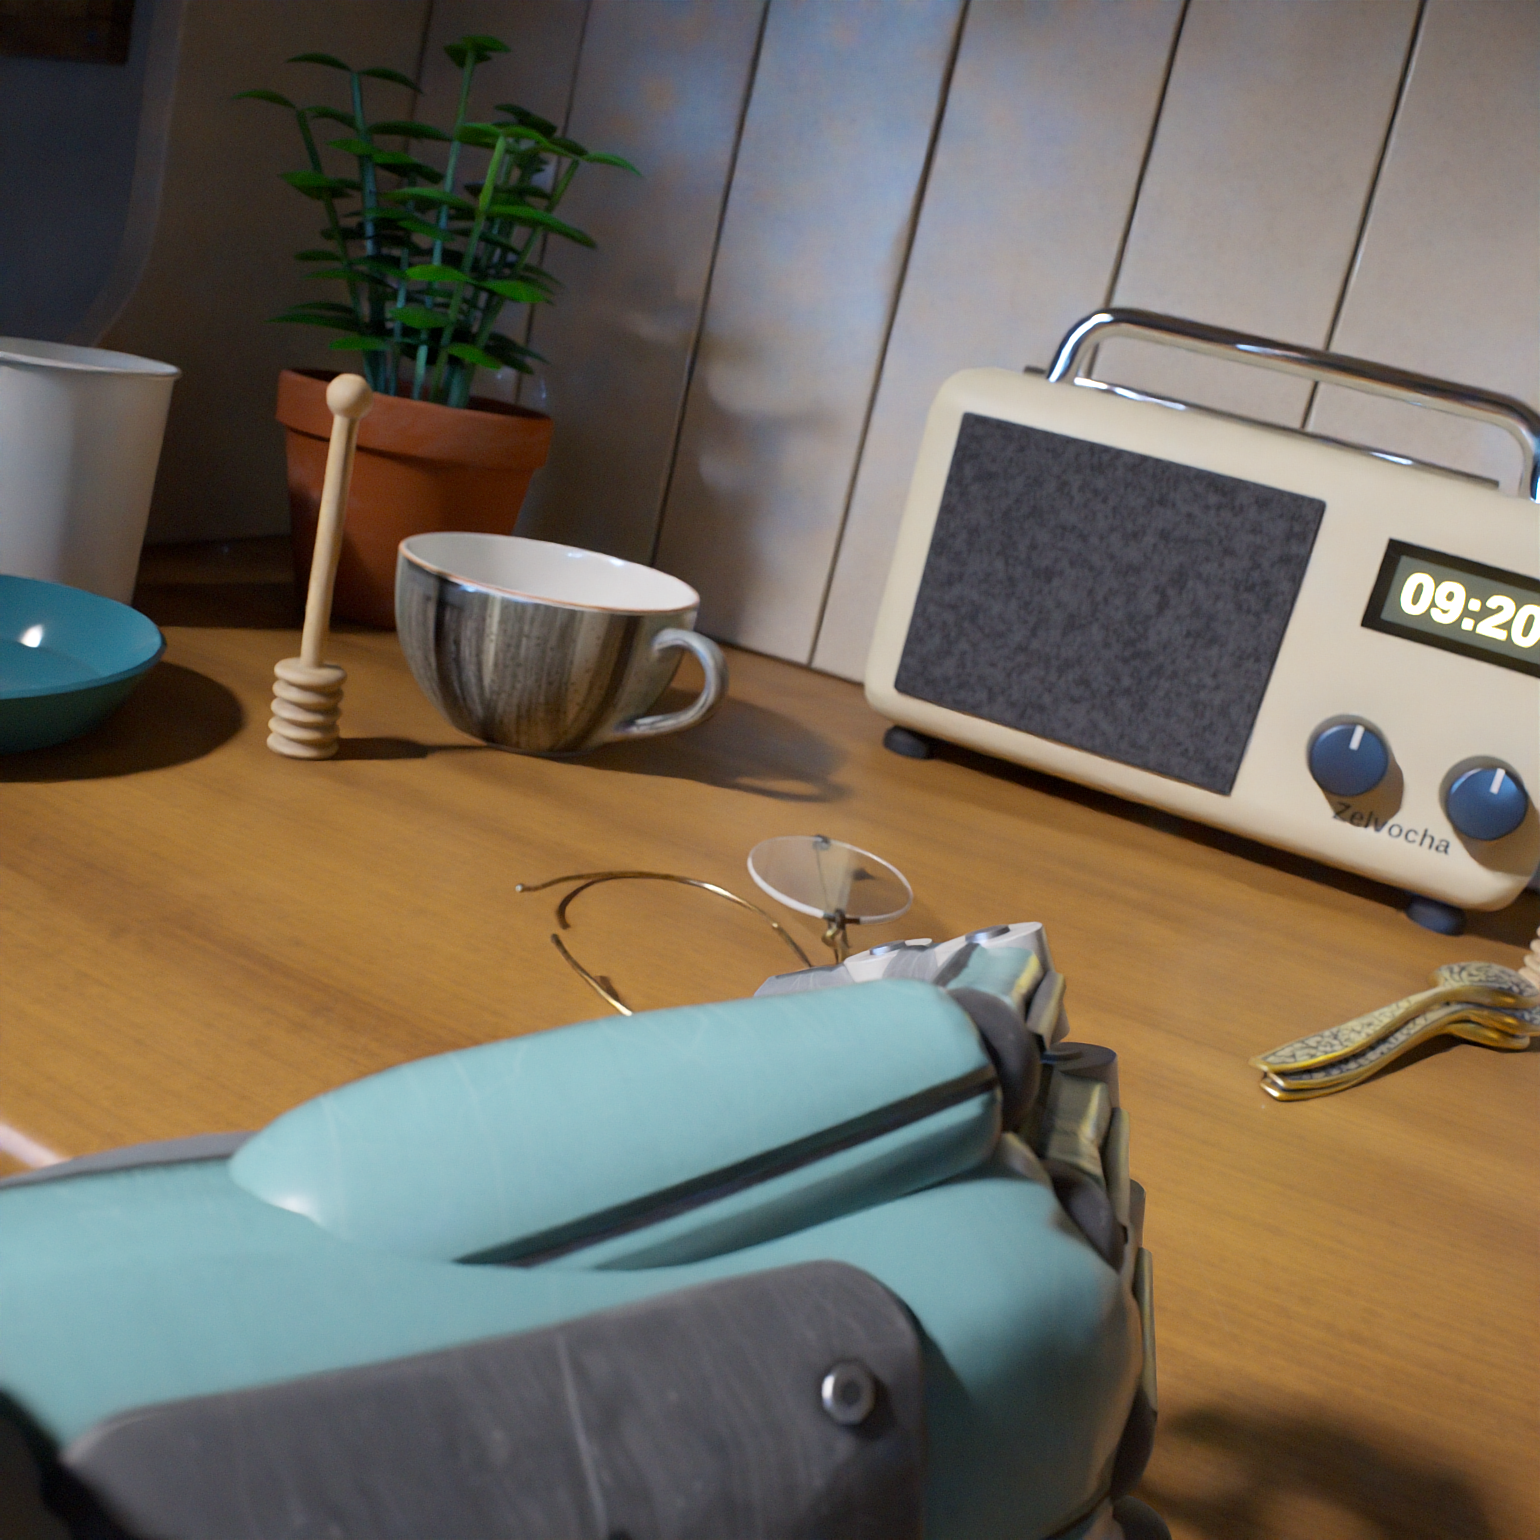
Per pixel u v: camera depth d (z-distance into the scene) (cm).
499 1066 6.2
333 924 27.1
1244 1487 16.9
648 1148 6.0
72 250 74.2
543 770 39.4
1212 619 42.9
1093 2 50.0
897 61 53.4
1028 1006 8.8
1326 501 40.9
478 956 27.2
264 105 53.5
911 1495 5.9
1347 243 48.7
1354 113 47.5
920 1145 6.7
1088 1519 7.0
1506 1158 28.1
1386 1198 25.4
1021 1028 7.6
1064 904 38.1
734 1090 6.3
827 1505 5.6
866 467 57.9
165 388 42.7
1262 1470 17.3
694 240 58.5
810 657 61.0
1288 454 41.5
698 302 59.1
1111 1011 31.5
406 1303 5.2
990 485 45.0
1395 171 47.4
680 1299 5.7
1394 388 42.5
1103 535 43.8
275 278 57.9
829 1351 5.9
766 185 56.7
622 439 62.0
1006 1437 6.5
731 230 57.8
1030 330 54.0
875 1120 6.6
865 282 56.1
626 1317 5.5
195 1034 22.0
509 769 38.8
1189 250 50.9
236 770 33.9
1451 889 41.9
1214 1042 31.0
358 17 56.7
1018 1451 6.6
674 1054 6.4
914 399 56.4
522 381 63.4
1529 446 41.2
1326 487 40.9
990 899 37.2
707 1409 5.4
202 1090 20.6
